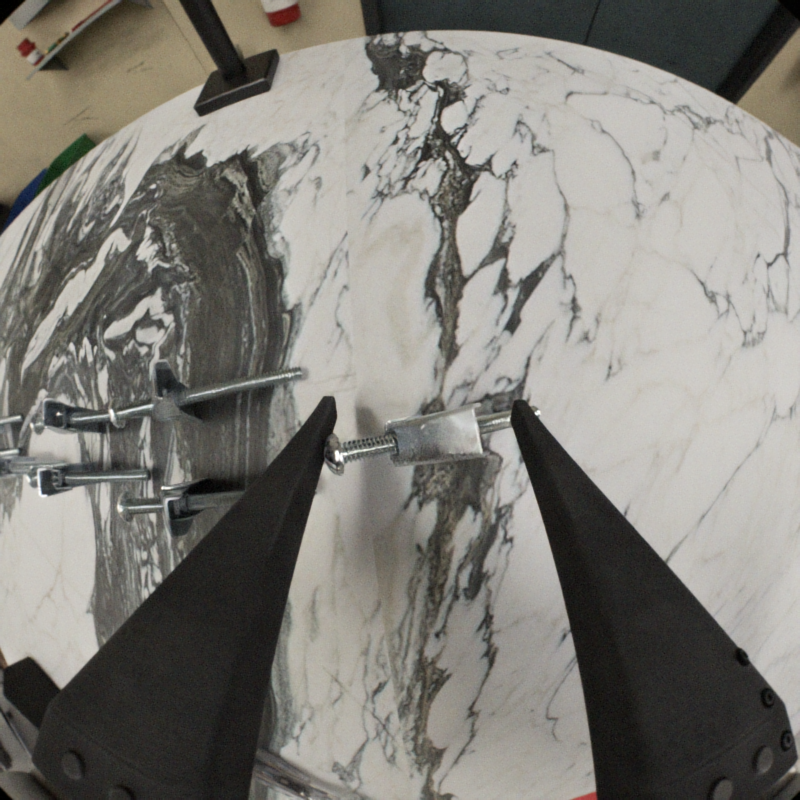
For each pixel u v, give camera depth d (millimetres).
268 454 120
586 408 114
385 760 104
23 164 540
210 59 600
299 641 113
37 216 161
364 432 119
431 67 136
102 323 134
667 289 115
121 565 121
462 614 110
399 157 129
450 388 118
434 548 113
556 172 124
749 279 112
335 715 108
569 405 115
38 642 122
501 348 118
